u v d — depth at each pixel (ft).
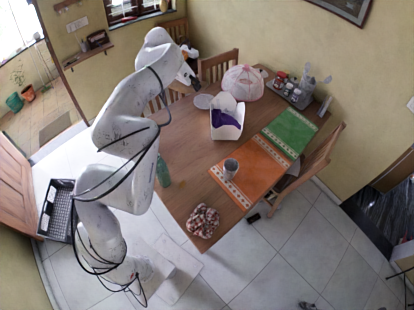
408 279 2.854
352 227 4.641
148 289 2.024
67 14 3.481
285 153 3.213
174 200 2.644
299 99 4.129
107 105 1.068
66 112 7.139
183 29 6.824
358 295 3.274
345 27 2.655
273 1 3.608
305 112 3.938
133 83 1.199
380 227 4.506
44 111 7.243
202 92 4.107
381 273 3.510
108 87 6.272
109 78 6.061
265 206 5.165
